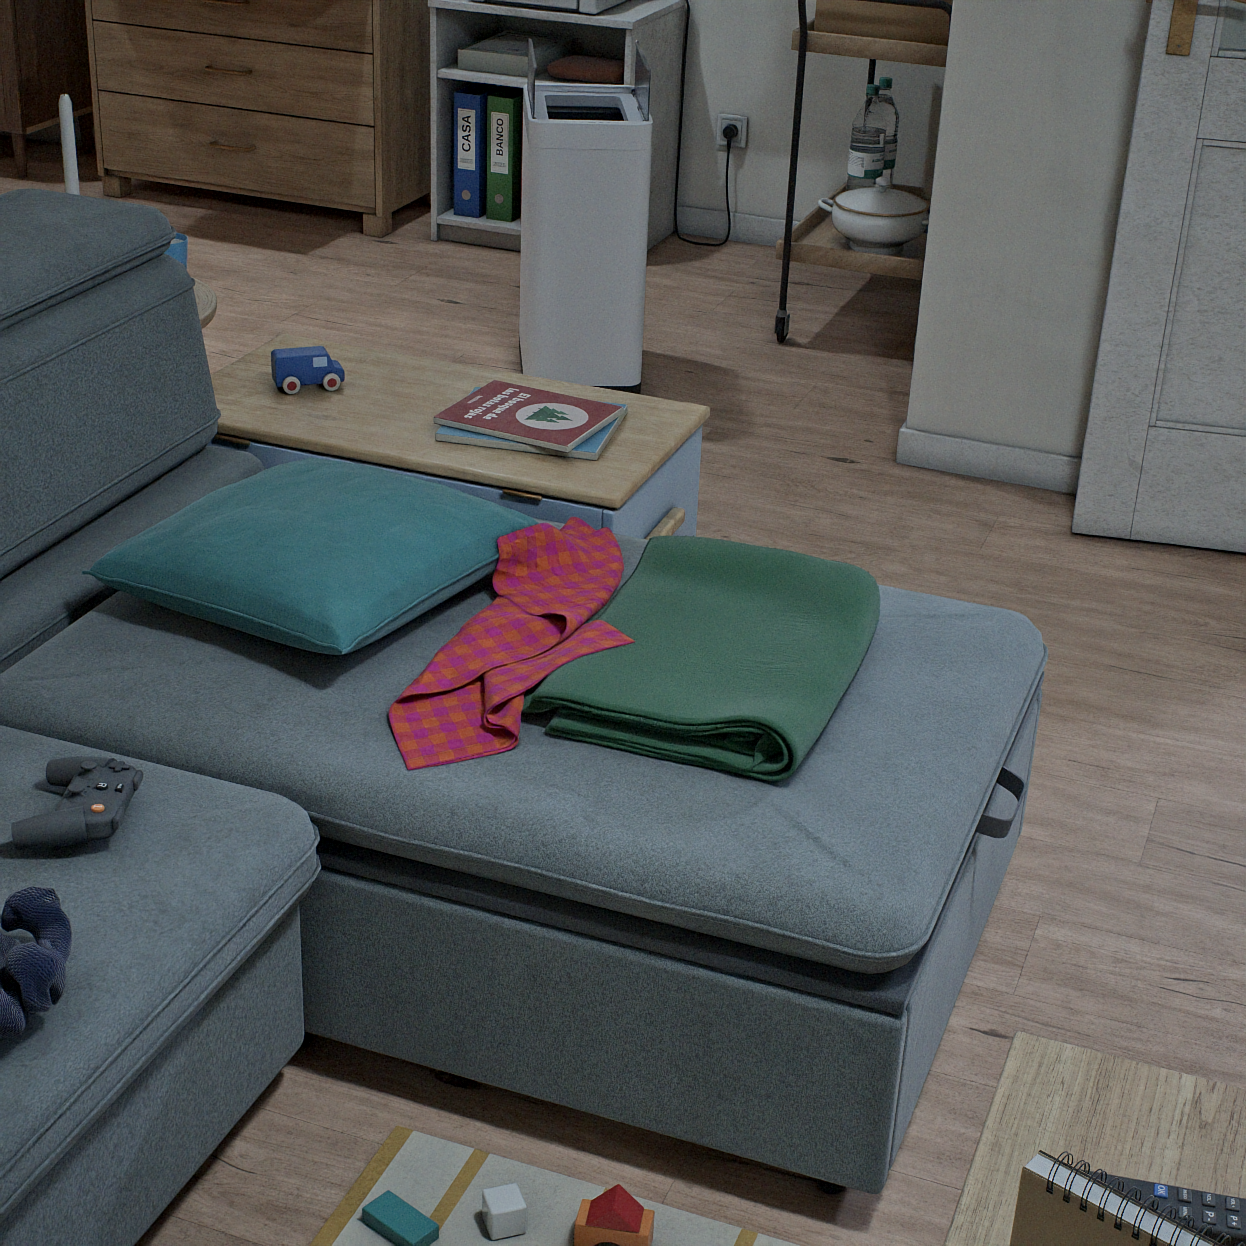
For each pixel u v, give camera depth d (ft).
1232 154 11.732
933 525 12.989
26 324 8.625
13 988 6.003
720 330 16.278
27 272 8.630
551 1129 7.755
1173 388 12.401
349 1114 7.786
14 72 18.886
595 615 8.305
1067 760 10.397
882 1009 6.861
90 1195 6.455
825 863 6.976
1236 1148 5.722
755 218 18.408
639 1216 7.129
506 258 17.799
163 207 18.813
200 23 17.941
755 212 18.426
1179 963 8.867
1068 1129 5.766
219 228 18.278
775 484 13.490
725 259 18.029
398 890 7.424
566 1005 7.340
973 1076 8.130
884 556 12.537
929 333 13.486
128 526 9.138
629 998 7.221
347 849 7.508
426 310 16.441
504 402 10.327
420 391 10.662
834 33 15.148
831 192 18.094
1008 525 13.035
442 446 9.994
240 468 9.820
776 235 18.403
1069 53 12.429
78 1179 6.363
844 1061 6.992
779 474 13.646
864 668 8.229
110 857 6.807
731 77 17.989
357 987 7.677
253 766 7.488
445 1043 7.633
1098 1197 4.231
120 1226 6.682
